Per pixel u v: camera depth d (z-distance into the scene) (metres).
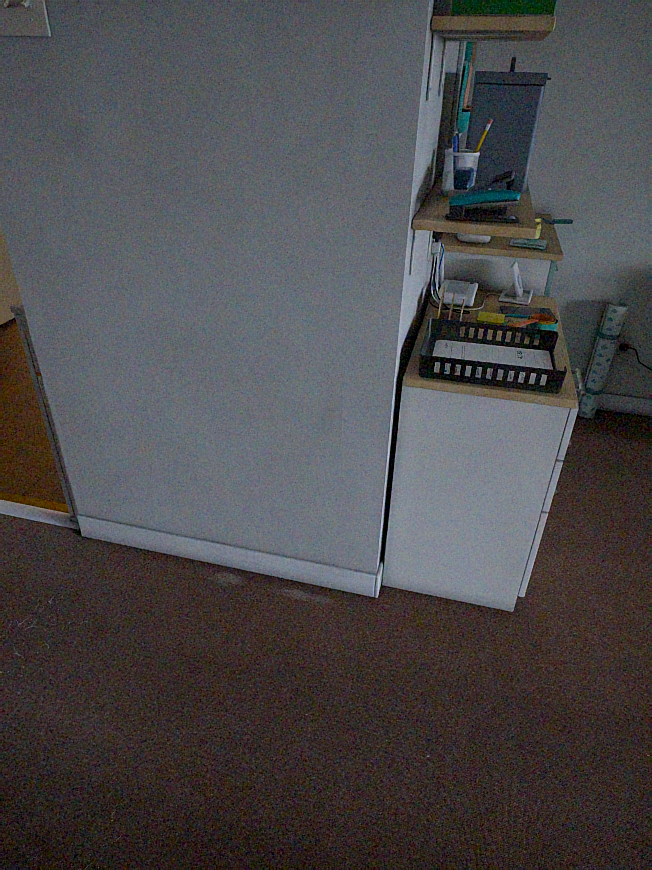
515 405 1.365
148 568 1.816
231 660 1.541
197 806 1.236
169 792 1.258
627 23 2.010
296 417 1.485
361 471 1.521
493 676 1.516
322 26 1.038
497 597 1.685
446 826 1.213
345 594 1.743
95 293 1.446
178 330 1.440
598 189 2.286
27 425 2.515
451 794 1.267
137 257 1.366
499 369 1.430
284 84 1.101
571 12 2.033
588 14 2.024
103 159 1.264
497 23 1.006
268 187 1.207
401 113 1.077
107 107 1.205
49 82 1.209
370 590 1.721
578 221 2.361
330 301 1.301
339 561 1.709
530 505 1.496
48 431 1.791
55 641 1.581
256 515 1.697
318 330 1.345
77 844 1.171
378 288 1.258
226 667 1.523
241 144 1.177
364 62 1.051
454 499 1.546
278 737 1.367
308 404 1.456
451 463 1.491
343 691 1.471
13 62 1.207
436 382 1.382
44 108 1.239
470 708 1.439
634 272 2.406
